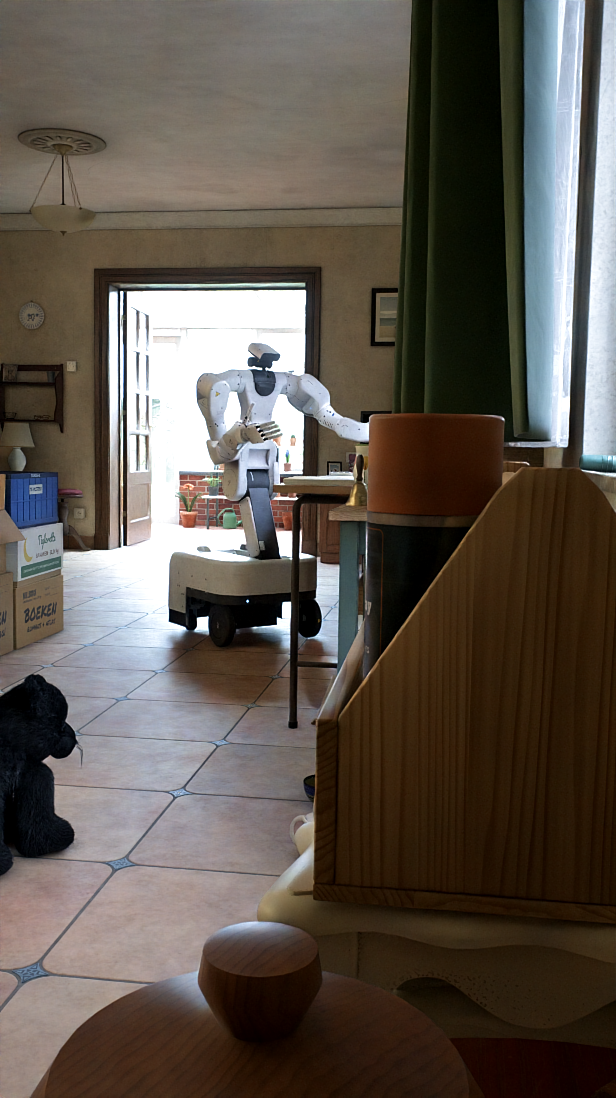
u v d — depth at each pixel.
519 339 0.802
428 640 0.460
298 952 0.197
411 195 0.979
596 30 2.021
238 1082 0.187
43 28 4.674
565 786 0.458
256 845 2.252
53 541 4.693
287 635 4.791
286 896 0.488
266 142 6.315
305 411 4.696
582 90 2.237
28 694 2.138
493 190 0.925
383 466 0.484
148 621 5.116
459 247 0.923
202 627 4.968
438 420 0.469
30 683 2.142
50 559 4.663
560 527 0.448
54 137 6.243
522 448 2.396
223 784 2.655
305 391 4.610
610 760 0.454
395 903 0.473
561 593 0.451
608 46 1.929
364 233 8.062
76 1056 0.203
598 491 0.445
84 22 4.598
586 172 2.100
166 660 4.186
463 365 0.931
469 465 0.473
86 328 8.464
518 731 0.458
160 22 4.579
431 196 0.922
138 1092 0.188
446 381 0.931
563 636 0.452
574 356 2.205
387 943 0.498
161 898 1.982
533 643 0.454
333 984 0.230
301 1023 0.200
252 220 8.143
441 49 0.911
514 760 0.460
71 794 2.563
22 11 4.499
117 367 8.656
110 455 8.545
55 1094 0.193
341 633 2.357
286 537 10.126
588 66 2.137
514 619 0.454
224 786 2.639
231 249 8.229
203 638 4.682
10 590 4.290
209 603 4.996
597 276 1.966
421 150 0.974
